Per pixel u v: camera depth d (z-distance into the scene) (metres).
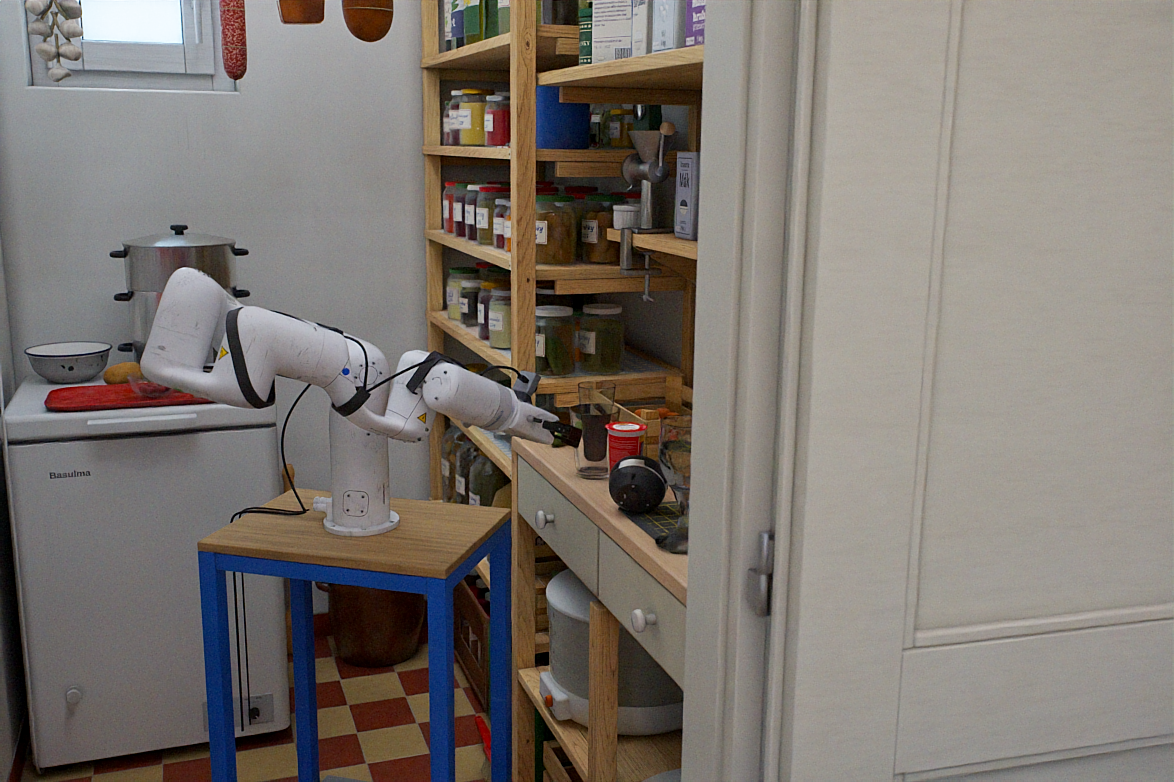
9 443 2.449
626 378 2.353
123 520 2.546
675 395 2.372
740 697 1.236
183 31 3.014
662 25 1.712
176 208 3.000
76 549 2.525
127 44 2.972
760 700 1.245
